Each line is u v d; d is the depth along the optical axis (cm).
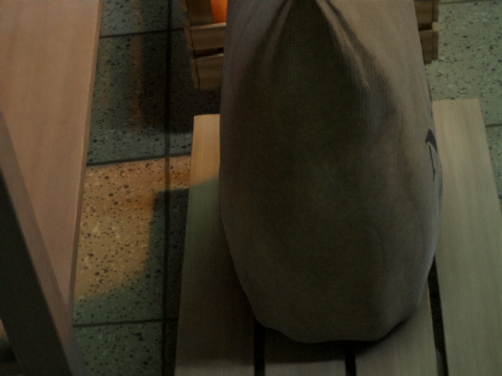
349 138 102.4
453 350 121.4
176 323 142.8
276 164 105.0
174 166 163.2
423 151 109.7
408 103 106.1
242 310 128.4
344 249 110.3
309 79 97.9
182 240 152.8
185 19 151.5
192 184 143.5
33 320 105.0
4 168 92.7
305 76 97.7
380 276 113.6
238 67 102.2
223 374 122.3
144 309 144.9
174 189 159.8
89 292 147.8
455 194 137.7
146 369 138.1
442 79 170.8
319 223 108.2
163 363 138.5
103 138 169.0
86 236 155.1
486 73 170.9
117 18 190.3
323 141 102.6
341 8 95.3
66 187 127.1
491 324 123.3
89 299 147.0
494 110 164.8
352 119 100.8
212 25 152.8
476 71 171.4
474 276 128.3
